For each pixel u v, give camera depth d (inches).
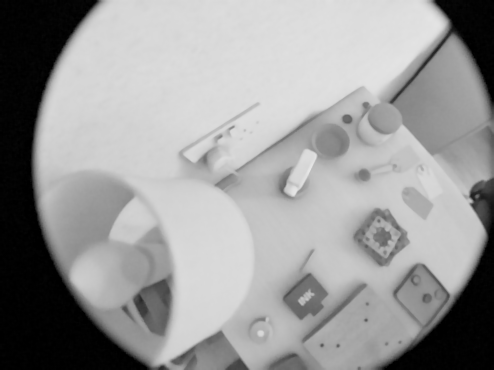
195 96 9.17
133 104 7.38
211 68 8.41
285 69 11.75
